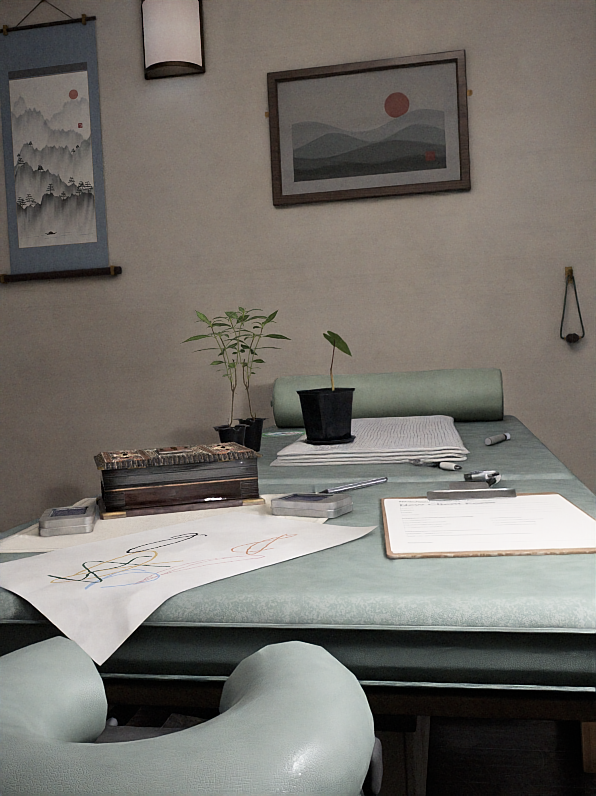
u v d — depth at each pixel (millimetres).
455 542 784
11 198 2797
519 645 600
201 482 1050
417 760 1142
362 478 1276
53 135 2757
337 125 2570
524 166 2475
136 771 363
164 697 669
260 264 2646
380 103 2541
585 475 2482
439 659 612
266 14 2605
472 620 610
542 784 1698
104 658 632
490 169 2494
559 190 2459
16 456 2843
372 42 2545
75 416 2794
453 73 2495
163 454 1079
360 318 2591
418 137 2524
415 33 2519
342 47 2563
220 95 2645
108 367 2763
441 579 673
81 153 2741
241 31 2623
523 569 692
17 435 2839
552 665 596
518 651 600
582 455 2481
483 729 1959
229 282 2668
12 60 2773
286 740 393
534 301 2487
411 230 2548
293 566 739
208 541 854
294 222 2618
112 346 2757
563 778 1718
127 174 2719
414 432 1768
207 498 1054
